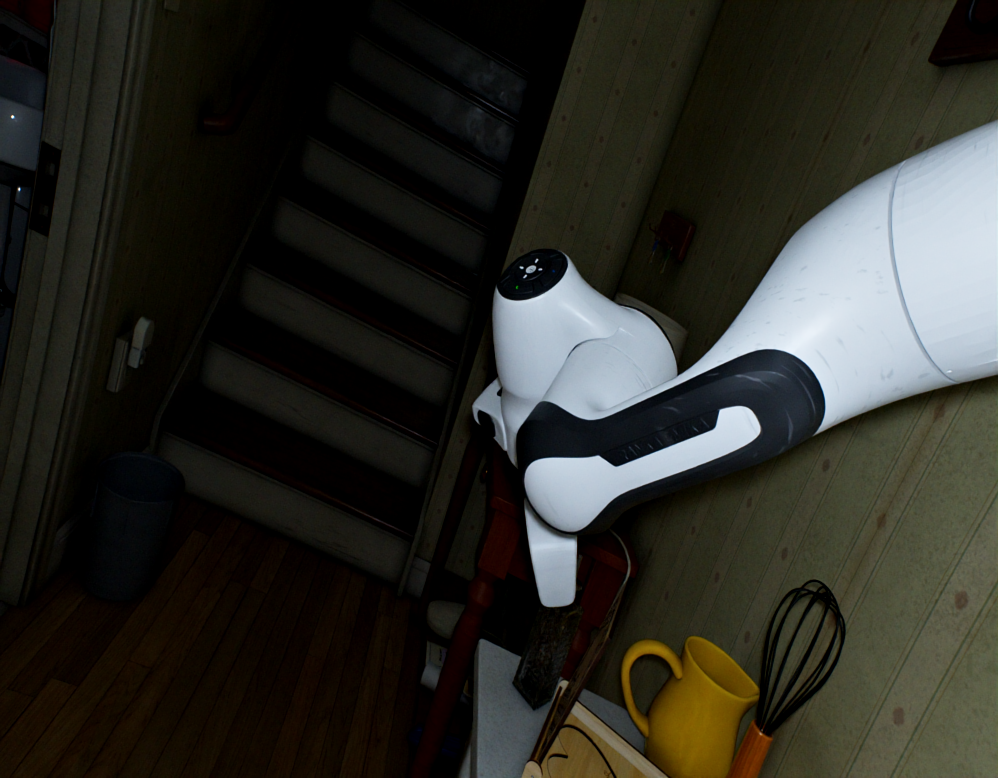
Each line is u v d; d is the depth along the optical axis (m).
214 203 2.332
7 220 1.983
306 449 2.630
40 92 2.225
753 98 1.637
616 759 0.871
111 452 2.120
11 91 2.190
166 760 1.699
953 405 0.808
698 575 1.224
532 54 4.023
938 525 0.779
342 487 2.526
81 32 1.553
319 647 2.168
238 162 2.451
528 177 2.331
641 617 1.399
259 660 2.036
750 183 1.503
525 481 0.601
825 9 1.424
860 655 0.829
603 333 0.628
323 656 2.146
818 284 0.454
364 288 3.068
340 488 2.515
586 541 1.417
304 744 1.878
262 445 2.520
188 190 2.094
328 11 3.089
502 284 0.657
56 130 1.608
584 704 0.996
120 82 1.584
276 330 2.837
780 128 1.446
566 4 2.876
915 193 0.426
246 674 1.976
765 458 0.487
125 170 1.666
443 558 2.391
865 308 0.439
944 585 0.752
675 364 0.648
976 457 0.761
